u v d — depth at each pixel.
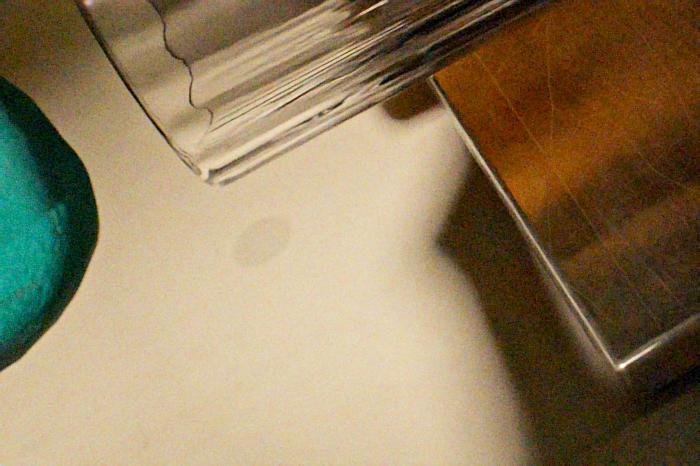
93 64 0.321
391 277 0.229
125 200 0.271
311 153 0.265
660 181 0.208
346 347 0.219
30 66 0.330
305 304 0.230
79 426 0.223
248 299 0.236
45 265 0.077
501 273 0.222
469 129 0.233
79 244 0.080
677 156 0.211
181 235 0.256
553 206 0.210
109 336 0.239
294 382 0.216
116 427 0.220
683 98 0.222
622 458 0.183
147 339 0.235
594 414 0.193
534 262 0.221
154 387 0.225
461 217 0.236
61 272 0.079
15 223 0.074
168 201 0.267
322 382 0.214
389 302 0.224
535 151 0.223
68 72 0.322
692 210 0.200
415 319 0.219
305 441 0.205
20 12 0.356
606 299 0.191
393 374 0.211
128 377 0.229
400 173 0.251
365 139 0.263
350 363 0.216
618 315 0.188
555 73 0.238
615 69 0.234
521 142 0.226
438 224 0.236
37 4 0.357
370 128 0.266
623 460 0.182
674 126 0.217
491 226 0.232
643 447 0.183
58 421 0.225
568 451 0.189
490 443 0.194
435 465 0.194
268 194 0.259
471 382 0.205
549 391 0.199
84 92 0.312
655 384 0.187
